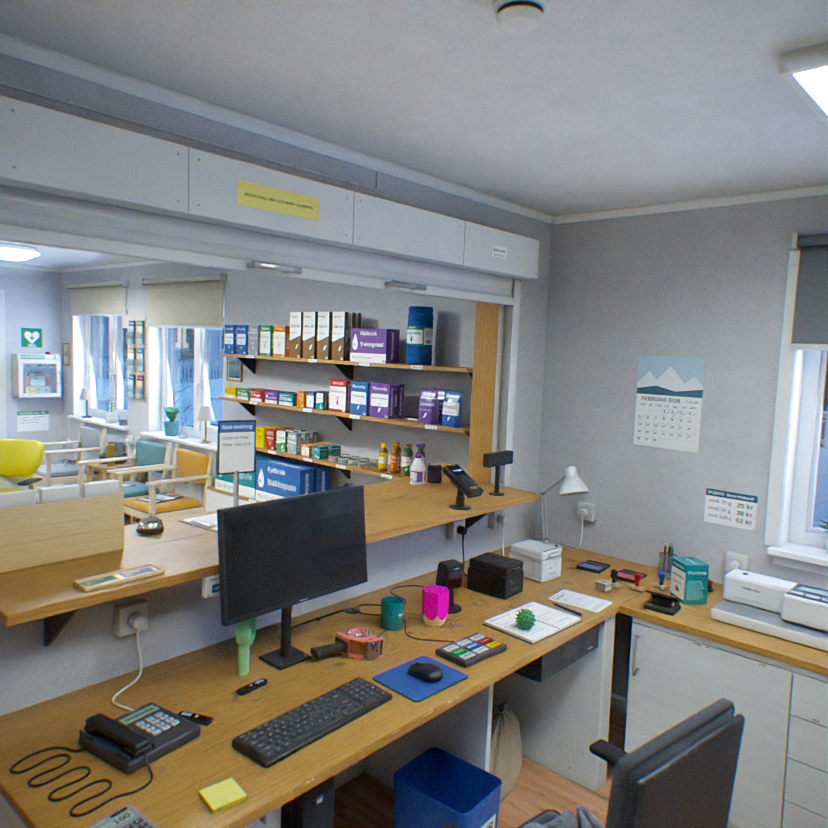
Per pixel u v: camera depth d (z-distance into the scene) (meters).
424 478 3.234
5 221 1.644
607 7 1.398
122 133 1.730
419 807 2.256
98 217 1.799
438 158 2.525
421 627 2.449
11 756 1.637
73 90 1.801
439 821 2.207
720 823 1.520
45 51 1.715
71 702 1.878
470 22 1.478
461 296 2.903
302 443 4.675
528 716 2.966
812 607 2.453
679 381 3.144
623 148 2.327
